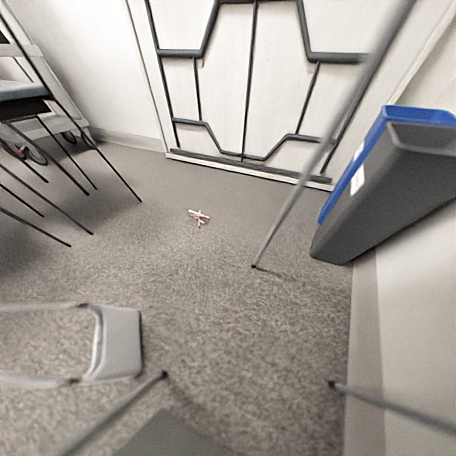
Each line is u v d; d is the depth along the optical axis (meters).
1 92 0.428
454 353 0.253
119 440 0.351
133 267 0.631
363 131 0.740
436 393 0.252
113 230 0.759
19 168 1.134
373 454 0.296
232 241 0.726
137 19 0.743
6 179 1.037
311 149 0.868
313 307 0.542
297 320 0.515
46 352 0.451
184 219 0.816
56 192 0.952
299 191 0.279
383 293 0.446
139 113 1.148
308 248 0.706
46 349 0.455
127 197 0.930
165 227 0.777
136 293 0.564
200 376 0.422
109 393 0.399
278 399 0.396
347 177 0.585
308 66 0.657
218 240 0.728
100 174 1.097
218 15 0.645
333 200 0.677
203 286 0.584
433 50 0.550
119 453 0.231
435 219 0.392
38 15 0.900
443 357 0.263
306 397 0.400
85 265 0.634
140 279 0.599
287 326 0.503
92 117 1.336
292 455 0.341
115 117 1.251
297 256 0.677
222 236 0.744
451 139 0.378
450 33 0.517
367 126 0.723
